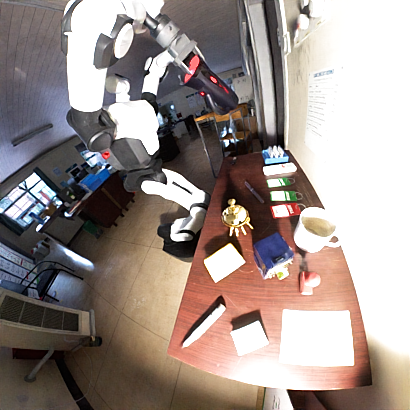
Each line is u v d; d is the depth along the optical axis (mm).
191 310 245
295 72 344
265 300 223
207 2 800
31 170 2519
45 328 389
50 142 2623
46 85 830
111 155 473
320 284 205
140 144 456
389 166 112
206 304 249
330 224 228
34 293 944
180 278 1040
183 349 185
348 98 160
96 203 1591
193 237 1047
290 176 475
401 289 79
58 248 2201
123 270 1243
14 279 785
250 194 466
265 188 466
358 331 116
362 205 184
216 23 1341
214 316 215
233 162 667
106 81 278
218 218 427
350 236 222
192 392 407
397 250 100
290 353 139
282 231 325
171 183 711
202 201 754
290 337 159
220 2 828
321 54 175
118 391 385
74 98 164
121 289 1066
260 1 446
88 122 235
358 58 95
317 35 150
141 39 1205
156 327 760
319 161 357
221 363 156
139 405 330
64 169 3837
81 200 1481
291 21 205
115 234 1794
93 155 5210
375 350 81
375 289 127
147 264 1231
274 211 378
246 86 2112
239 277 275
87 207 1449
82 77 135
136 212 2062
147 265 1222
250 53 1497
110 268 1308
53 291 1197
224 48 2545
